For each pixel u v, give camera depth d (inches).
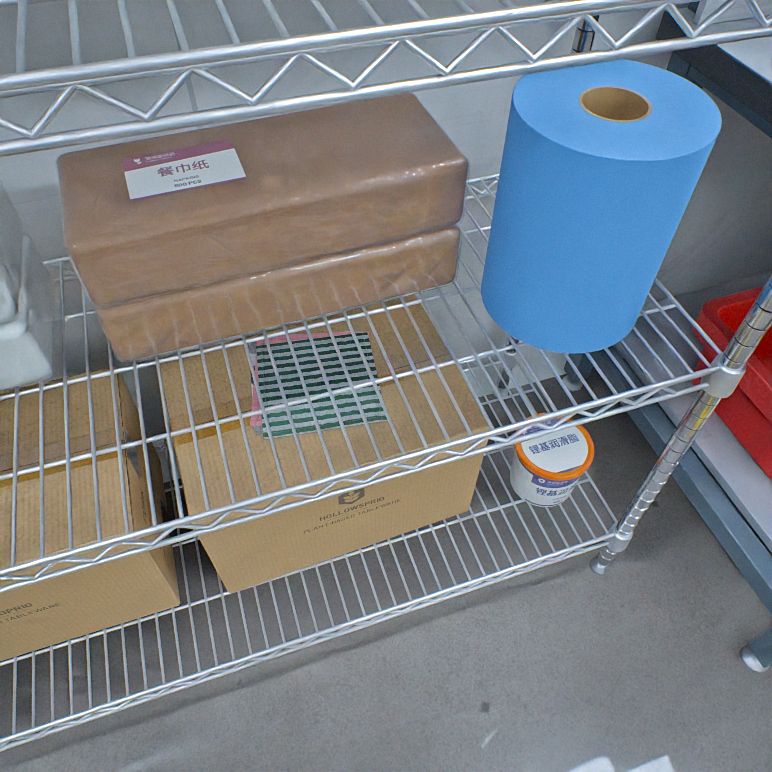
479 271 45.34
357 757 37.43
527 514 47.42
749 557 38.41
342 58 31.00
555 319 26.93
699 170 22.68
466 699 39.46
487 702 39.37
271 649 35.86
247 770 36.95
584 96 23.82
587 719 38.85
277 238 25.12
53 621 33.75
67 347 38.49
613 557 42.69
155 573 33.44
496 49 33.26
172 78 29.15
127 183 24.42
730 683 40.25
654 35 35.72
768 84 27.89
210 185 24.41
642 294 26.89
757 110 28.73
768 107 28.16
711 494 41.05
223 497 30.96
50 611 32.84
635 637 41.94
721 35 15.08
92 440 25.16
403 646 41.39
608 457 50.63
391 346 37.26
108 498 30.83
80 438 32.95
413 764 37.25
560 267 24.91
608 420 52.90
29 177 30.34
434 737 38.14
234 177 24.76
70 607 33.21
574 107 23.09
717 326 40.10
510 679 40.22
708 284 56.14
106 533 29.70
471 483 38.36
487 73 13.81
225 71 29.68
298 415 33.90
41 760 37.13
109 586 32.89
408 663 40.74
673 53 34.16
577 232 23.50
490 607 43.05
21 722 38.35
